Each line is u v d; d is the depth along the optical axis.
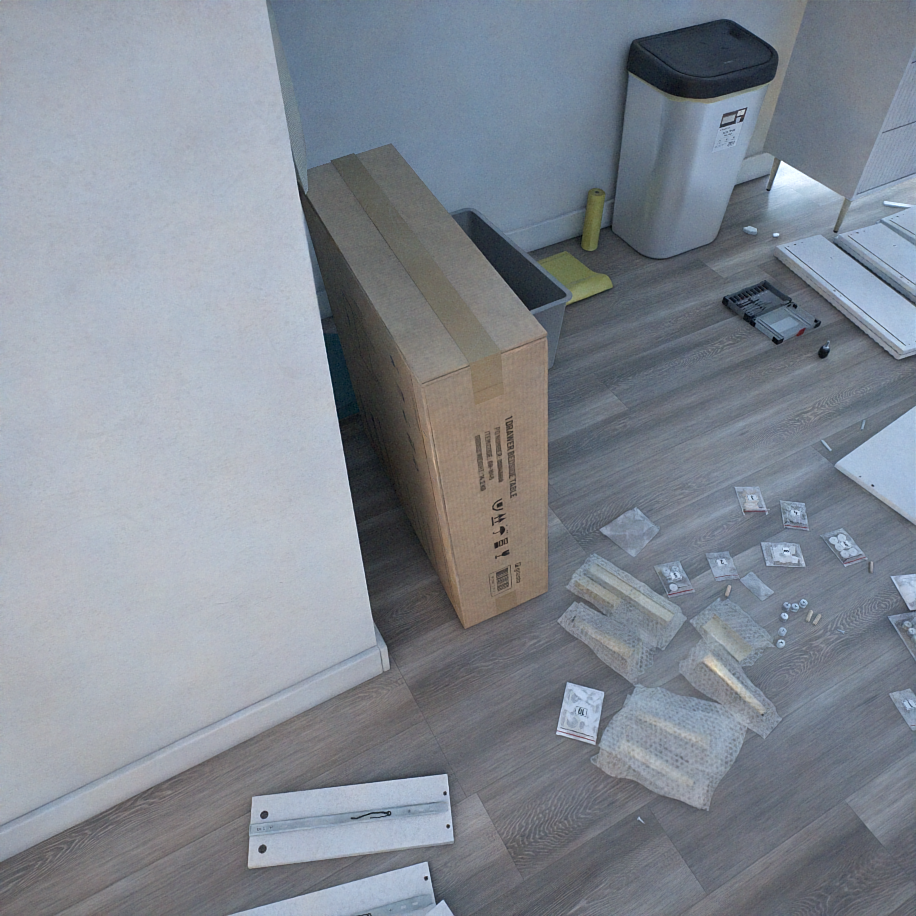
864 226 2.659
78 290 0.738
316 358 0.940
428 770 1.429
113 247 0.727
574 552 1.754
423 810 1.368
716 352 2.217
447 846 1.342
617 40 2.196
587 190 2.524
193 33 0.640
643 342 2.248
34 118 0.625
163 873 1.315
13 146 0.631
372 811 1.366
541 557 1.544
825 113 2.450
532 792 1.402
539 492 1.374
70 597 1.006
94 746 1.260
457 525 1.337
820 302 2.373
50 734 1.180
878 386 2.120
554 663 1.572
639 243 2.522
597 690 1.529
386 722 1.490
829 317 2.324
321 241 1.424
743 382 2.132
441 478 1.225
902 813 1.376
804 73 2.463
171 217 0.735
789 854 1.332
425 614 1.648
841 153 2.452
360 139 2.012
